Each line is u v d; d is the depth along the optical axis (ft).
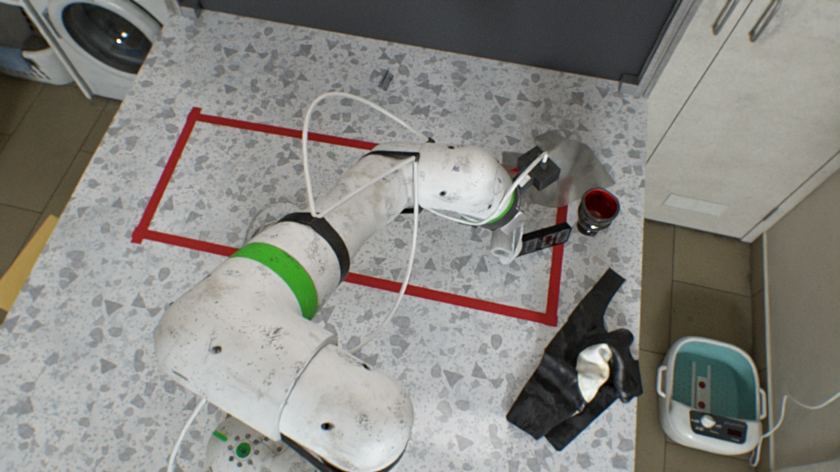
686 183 7.093
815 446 5.706
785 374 6.456
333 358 2.045
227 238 4.546
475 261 4.522
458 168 2.942
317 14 5.363
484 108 5.175
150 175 4.774
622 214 4.744
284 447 3.097
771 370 6.744
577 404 4.003
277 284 2.219
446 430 3.965
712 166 6.724
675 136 6.437
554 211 4.737
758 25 5.036
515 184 3.083
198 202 4.677
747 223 7.513
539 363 4.121
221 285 2.129
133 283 4.361
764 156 6.395
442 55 5.432
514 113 5.161
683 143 6.504
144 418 3.941
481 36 5.208
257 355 1.972
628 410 4.059
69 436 3.877
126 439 3.880
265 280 2.200
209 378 1.996
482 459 3.890
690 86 5.783
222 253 4.488
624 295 4.435
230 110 5.084
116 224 4.570
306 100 5.156
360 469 1.979
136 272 4.400
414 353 4.191
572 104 5.224
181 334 2.014
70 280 4.356
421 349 4.205
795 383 6.241
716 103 5.897
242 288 2.136
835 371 5.655
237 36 5.460
